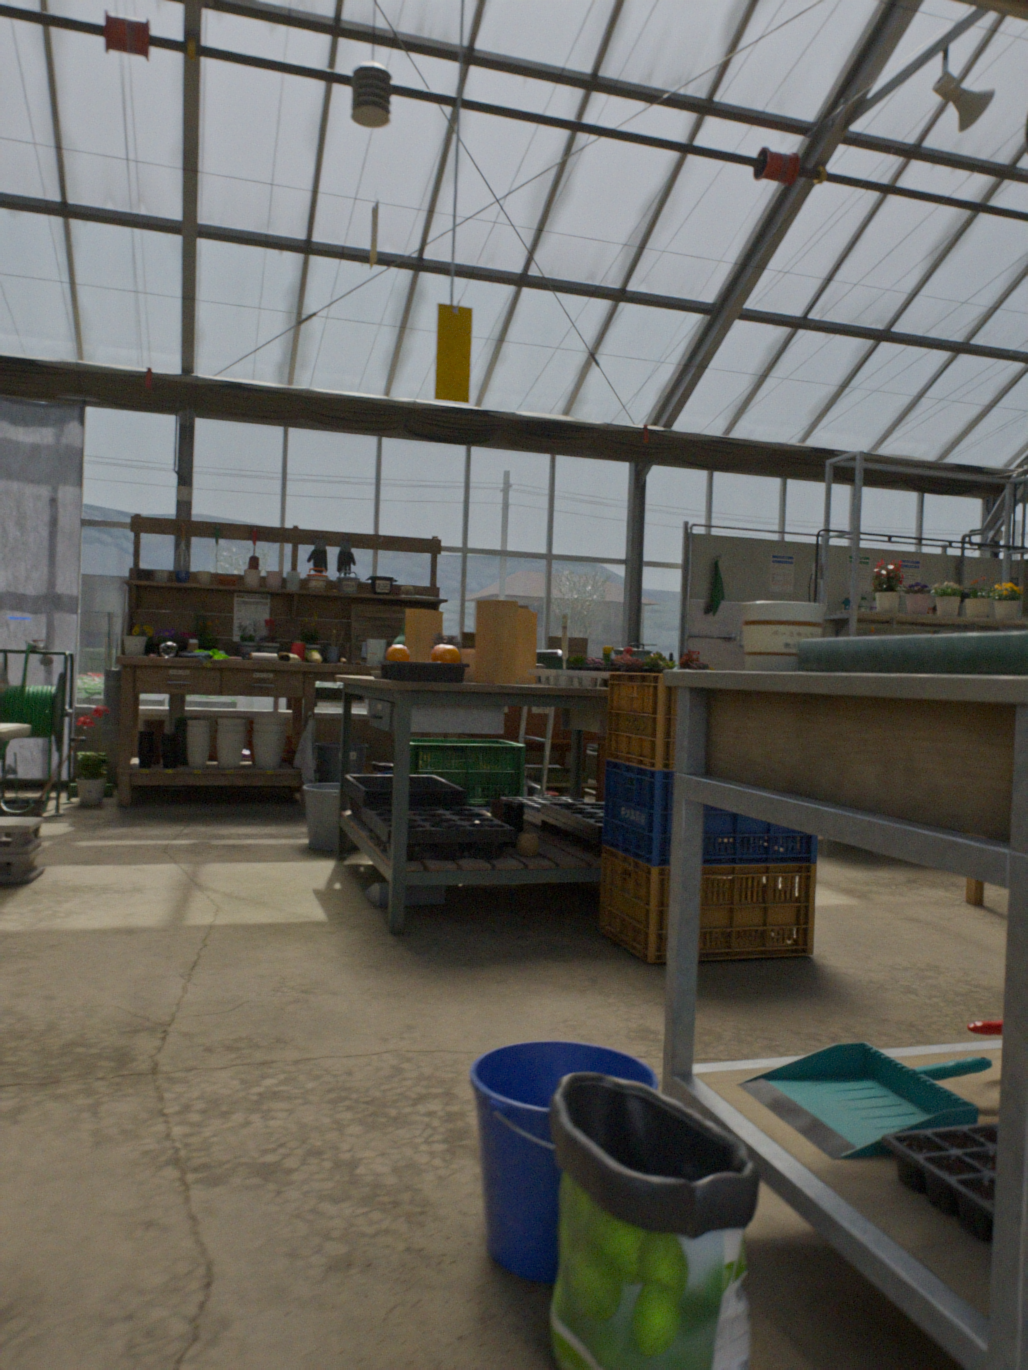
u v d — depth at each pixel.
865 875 4.372
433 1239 1.445
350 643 6.630
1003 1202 0.920
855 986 2.747
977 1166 1.181
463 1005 2.466
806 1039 2.322
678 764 1.566
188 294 5.507
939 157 5.442
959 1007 2.599
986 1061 1.497
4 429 5.817
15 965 2.646
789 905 3.013
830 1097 1.480
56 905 3.299
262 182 4.961
